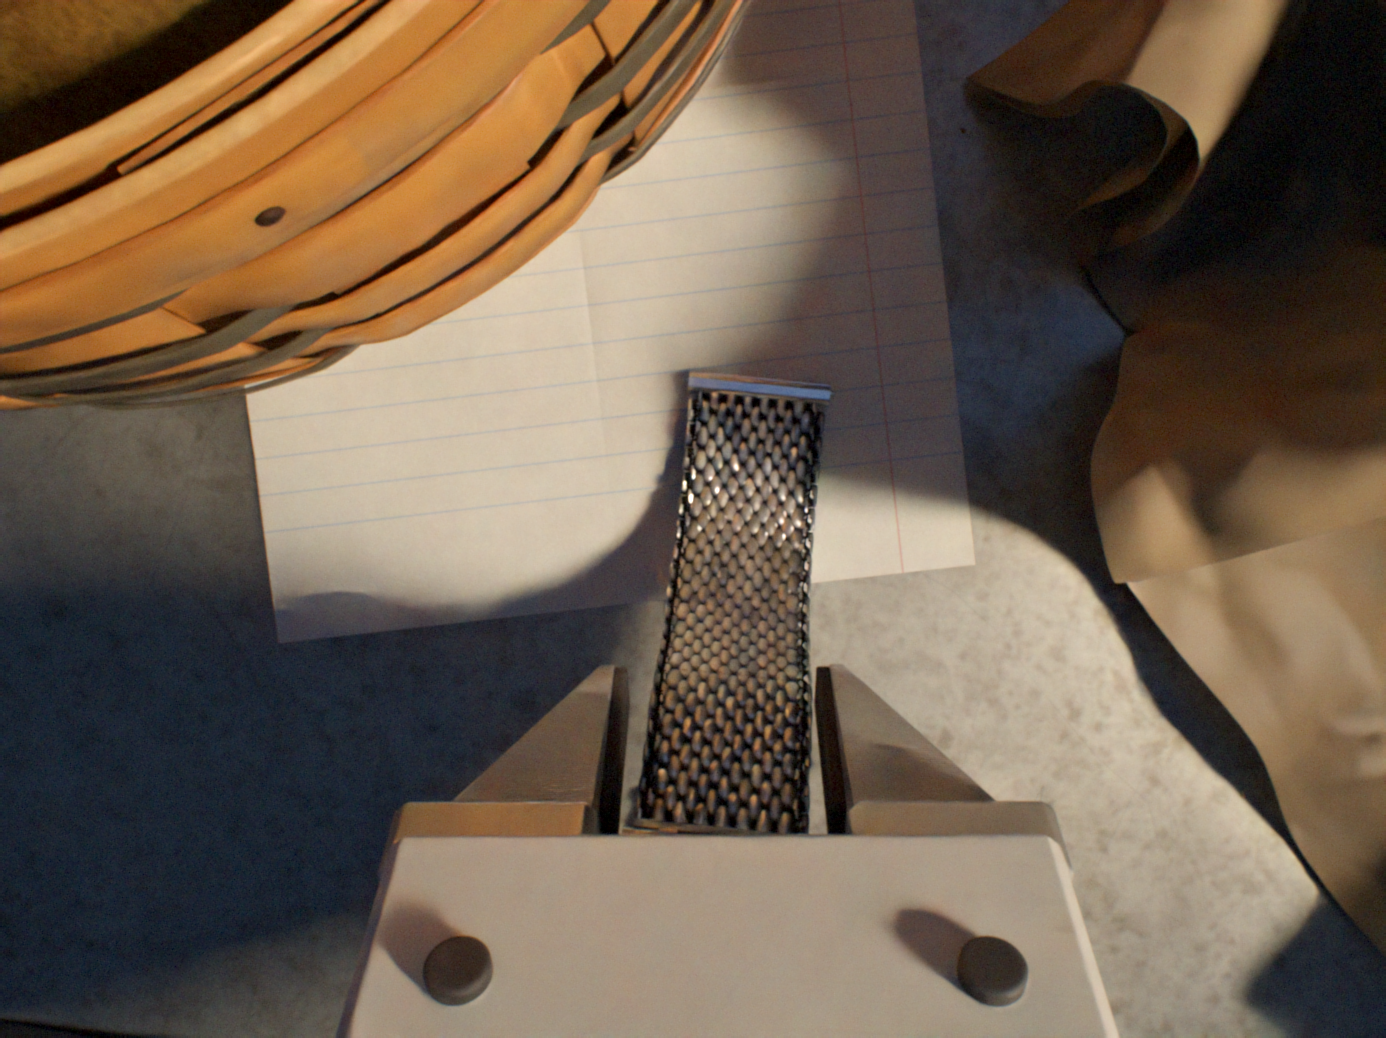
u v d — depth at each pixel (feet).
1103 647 0.655
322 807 0.668
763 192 0.648
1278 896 0.657
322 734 0.667
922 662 0.657
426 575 0.660
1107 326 0.648
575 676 0.662
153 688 0.668
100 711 0.670
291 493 0.660
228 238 0.355
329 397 0.657
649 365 0.652
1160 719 0.655
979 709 0.658
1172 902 0.659
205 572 0.665
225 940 0.673
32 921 0.675
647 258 0.650
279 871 0.670
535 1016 0.317
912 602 0.656
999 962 0.321
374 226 0.422
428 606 0.660
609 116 0.633
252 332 0.471
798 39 0.644
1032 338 0.650
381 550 0.660
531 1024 0.315
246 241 0.364
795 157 0.647
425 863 0.360
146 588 0.666
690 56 0.513
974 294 0.649
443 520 0.658
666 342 0.652
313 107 0.316
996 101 0.645
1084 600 0.654
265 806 0.669
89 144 0.310
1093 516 0.652
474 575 0.659
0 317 0.346
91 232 0.318
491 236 0.498
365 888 0.670
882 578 0.656
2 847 0.674
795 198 0.647
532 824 0.434
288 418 0.658
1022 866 0.355
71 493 0.665
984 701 0.657
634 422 0.654
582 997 0.321
